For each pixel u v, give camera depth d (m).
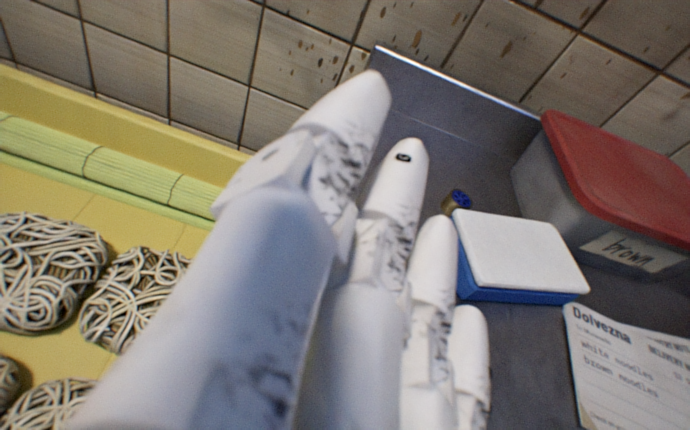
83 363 0.334
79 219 0.413
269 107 0.469
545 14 0.349
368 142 0.061
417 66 0.377
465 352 0.081
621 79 0.381
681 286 0.401
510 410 0.240
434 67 0.385
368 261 0.054
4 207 0.393
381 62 0.379
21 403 0.278
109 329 0.322
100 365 0.337
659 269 0.347
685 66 0.363
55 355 0.330
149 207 0.449
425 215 0.328
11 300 0.308
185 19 0.401
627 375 0.288
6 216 0.356
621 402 0.270
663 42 0.350
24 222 0.367
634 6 0.333
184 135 0.456
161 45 0.428
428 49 0.387
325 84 0.434
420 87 0.393
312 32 0.392
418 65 0.377
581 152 0.339
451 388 0.066
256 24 0.394
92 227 0.412
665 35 0.346
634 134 0.423
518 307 0.298
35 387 0.312
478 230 0.290
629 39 0.353
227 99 0.469
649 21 0.339
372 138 0.063
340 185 0.054
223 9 0.388
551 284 0.281
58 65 0.469
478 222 0.296
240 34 0.405
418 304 0.073
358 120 0.060
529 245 0.301
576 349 0.286
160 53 0.437
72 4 0.407
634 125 0.415
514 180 0.416
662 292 0.382
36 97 0.437
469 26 0.365
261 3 0.379
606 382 0.276
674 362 0.316
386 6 0.362
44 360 0.325
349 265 0.055
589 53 0.367
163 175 0.442
